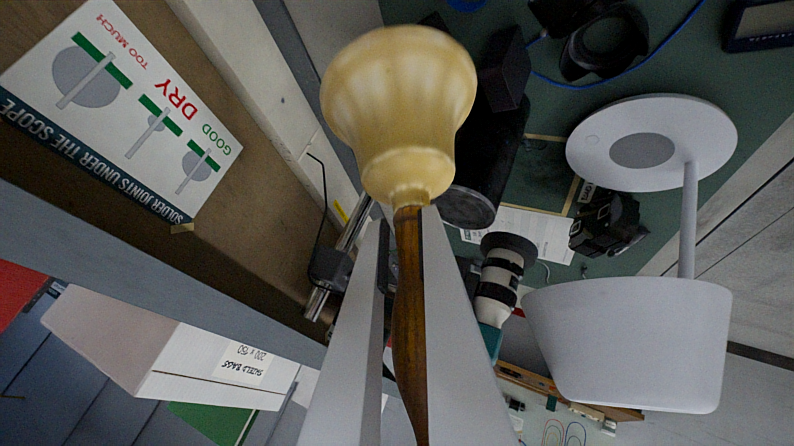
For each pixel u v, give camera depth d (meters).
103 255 0.210
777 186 1.412
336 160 0.858
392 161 0.141
